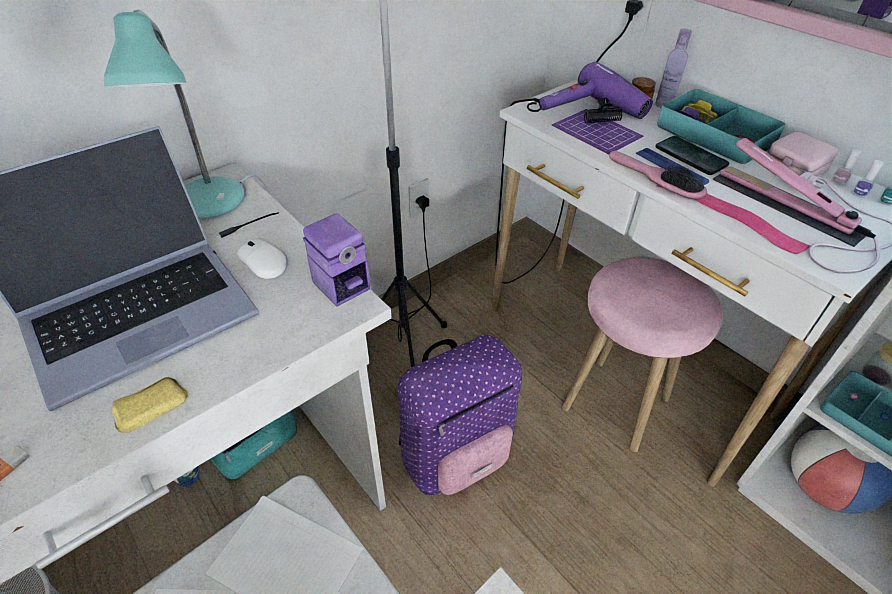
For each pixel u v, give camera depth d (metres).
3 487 0.740
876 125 1.220
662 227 1.257
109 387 0.853
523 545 1.424
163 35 1.084
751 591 1.352
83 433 0.797
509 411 1.416
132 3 1.025
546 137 1.399
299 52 1.276
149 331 0.912
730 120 1.405
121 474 0.802
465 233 2.057
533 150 1.463
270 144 1.356
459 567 1.386
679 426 1.671
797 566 1.393
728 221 1.150
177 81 0.878
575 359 1.847
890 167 1.234
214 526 1.455
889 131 1.207
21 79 0.983
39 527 0.760
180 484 1.524
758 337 1.679
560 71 1.806
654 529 1.455
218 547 0.968
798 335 1.121
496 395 1.329
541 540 1.433
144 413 0.796
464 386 1.285
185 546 1.419
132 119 1.131
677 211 1.201
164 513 1.478
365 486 1.478
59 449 0.779
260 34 1.199
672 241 1.253
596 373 1.807
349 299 0.983
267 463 1.580
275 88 1.287
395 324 1.953
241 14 1.153
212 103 1.214
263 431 1.507
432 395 1.268
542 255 2.214
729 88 1.423
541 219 2.194
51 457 0.771
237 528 0.991
